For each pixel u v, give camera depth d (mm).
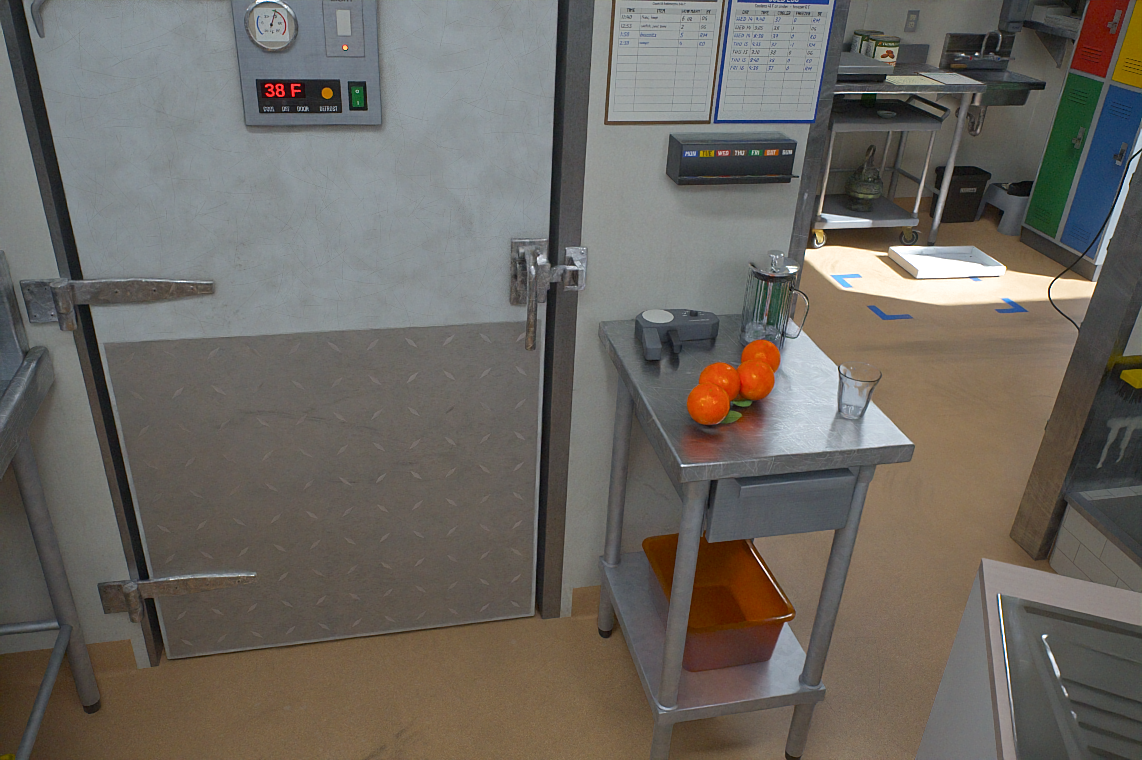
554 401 2186
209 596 2239
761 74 1906
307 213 1849
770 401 1797
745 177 1888
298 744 2127
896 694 2338
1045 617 1513
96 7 1601
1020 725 1310
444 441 2171
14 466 1837
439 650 2399
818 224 5008
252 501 2138
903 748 2193
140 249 1813
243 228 1836
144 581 2171
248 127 1747
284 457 2101
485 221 1937
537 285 1932
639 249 2044
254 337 1948
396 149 1826
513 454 2231
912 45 5207
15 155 1685
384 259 1929
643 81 1860
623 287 2080
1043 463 2764
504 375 2121
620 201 1980
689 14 1816
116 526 2095
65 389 1916
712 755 2151
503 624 2491
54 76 1637
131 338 1894
